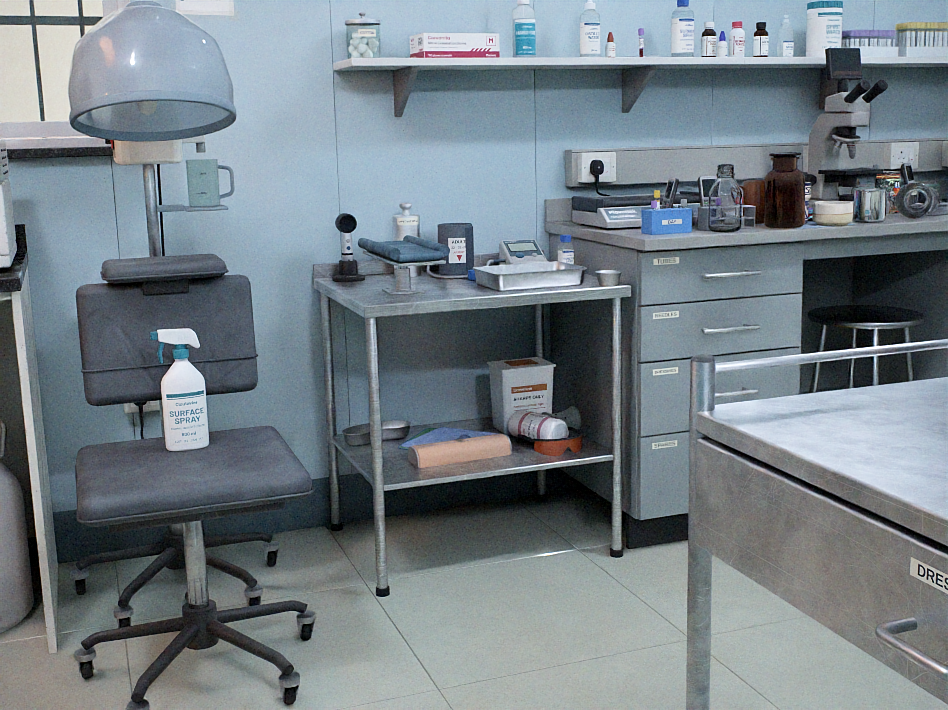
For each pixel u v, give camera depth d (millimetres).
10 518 2635
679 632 2569
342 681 2378
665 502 3022
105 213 2966
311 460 3280
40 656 2526
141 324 2475
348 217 3060
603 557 3026
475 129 3276
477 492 3473
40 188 2901
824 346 3476
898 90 3761
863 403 1134
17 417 2962
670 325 2932
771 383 3073
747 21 3521
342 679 2387
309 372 3232
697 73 3493
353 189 3183
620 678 2361
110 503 2085
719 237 2891
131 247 3003
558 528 3253
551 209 3384
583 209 3204
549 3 3287
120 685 2384
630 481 3032
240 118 3043
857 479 896
